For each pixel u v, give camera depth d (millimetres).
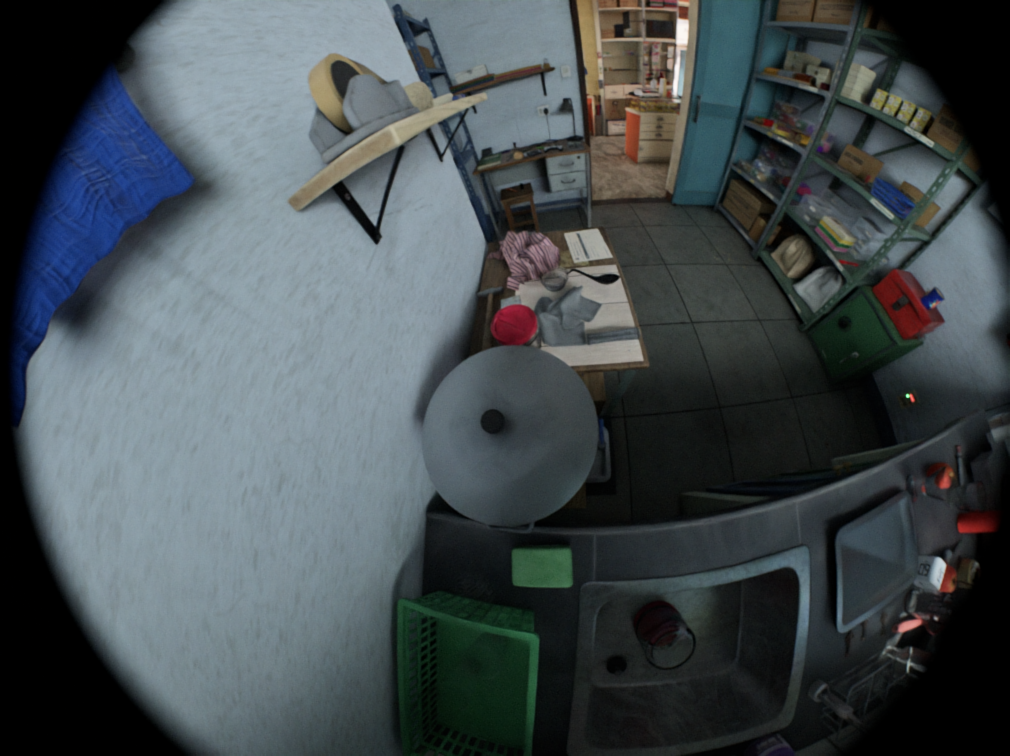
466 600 300
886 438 480
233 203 110
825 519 187
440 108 194
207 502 89
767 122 744
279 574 127
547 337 579
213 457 104
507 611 283
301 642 109
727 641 229
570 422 290
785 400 907
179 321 83
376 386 326
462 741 145
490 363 360
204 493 89
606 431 764
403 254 395
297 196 160
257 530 124
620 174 2409
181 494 70
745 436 920
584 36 1873
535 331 506
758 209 1180
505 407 313
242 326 140
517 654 240
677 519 297
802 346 981
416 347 437
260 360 158
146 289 54
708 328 1243
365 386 304
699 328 1261
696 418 1048
